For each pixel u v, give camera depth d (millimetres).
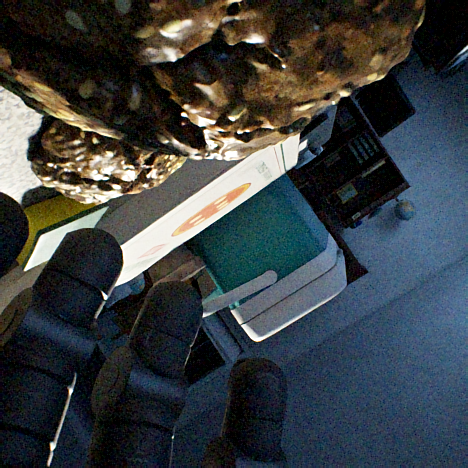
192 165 401
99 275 150
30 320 134
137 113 85
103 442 133
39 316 136
